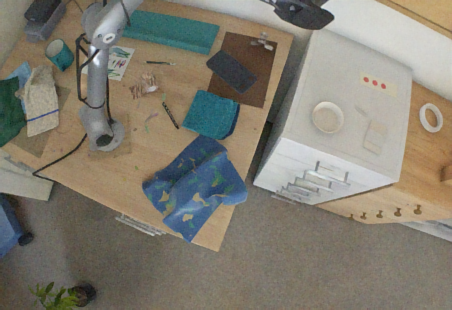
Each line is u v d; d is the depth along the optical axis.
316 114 0.784
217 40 0.946
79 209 1.708
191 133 0.875
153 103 0.898
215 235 0.809
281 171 1.146
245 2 0.878
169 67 0.925
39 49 0.965
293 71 1.180
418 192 0.794
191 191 0.782
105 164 0.858
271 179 1.369
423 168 0.810
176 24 0.947
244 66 0.918
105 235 1.672
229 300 1.584
